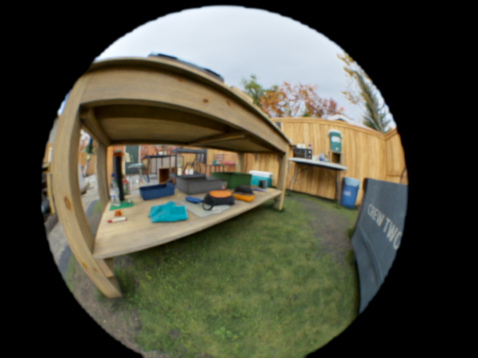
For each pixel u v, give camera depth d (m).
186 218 0.488
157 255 0.520
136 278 0.322
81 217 0.141
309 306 0.203
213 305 0.291
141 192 0.687
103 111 0.184
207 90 0.337
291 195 2.111
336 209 1.289
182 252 0.589
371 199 0.268
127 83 0.136
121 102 0.165
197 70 0.259
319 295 0.233
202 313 0.248
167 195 0.816
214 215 0.571
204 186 0.970
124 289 0.230
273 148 1.310
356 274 0.197
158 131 0.560
